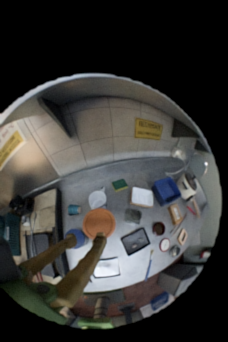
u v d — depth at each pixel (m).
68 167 0.385
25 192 0.441
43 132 0.185
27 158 0.253
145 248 0.280
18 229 0.343
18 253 0.259
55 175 0.410
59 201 0.443
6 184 0.301
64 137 0.239
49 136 0.212
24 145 0.191
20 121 0.081
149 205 0.321
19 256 0.276
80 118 0.180
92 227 0.271
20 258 0.270
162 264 0.207
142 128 0.218
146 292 0.464
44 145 0.238
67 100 0.083
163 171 0.442
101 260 0.292
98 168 0.412
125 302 0.447
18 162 0.242
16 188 0.373
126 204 0.394
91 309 0.425
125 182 0.425
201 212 0.207
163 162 0.405
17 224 0.348
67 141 0.259
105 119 0.195
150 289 0.475
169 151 0.323
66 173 0.418
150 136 0.252
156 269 0.206
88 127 0.222
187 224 0.242
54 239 0.306
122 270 0.256
